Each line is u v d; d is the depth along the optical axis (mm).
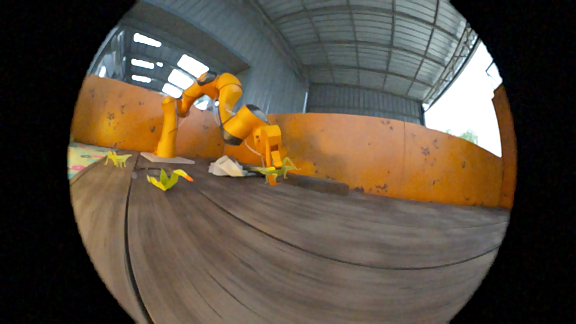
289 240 164
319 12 1498
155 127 632
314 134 922
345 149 819
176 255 69
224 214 198
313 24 1980
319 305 58
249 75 2288
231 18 1308
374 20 1255
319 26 2045
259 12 1600
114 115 239
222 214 195
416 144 598
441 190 472
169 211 135
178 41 989
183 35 934
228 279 72
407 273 72
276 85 3240
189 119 920
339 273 99
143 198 121
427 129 553
